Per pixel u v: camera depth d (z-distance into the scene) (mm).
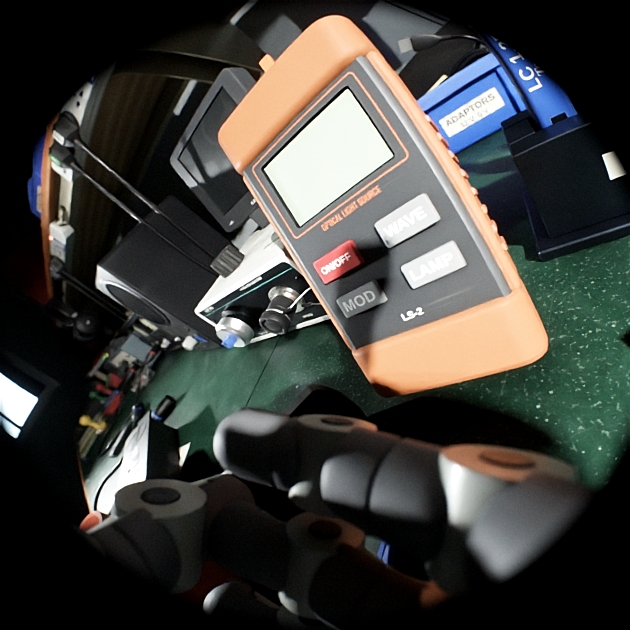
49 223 477
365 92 97
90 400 2031
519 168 120
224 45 346
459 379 119
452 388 140
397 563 103
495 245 100
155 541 57
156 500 71
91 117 284
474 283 105
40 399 1821
